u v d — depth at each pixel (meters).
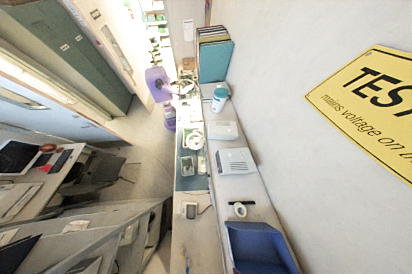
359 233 0.261
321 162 0.298
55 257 0.594
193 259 0.814
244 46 0.638
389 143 0.210
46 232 0.966
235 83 0.782
